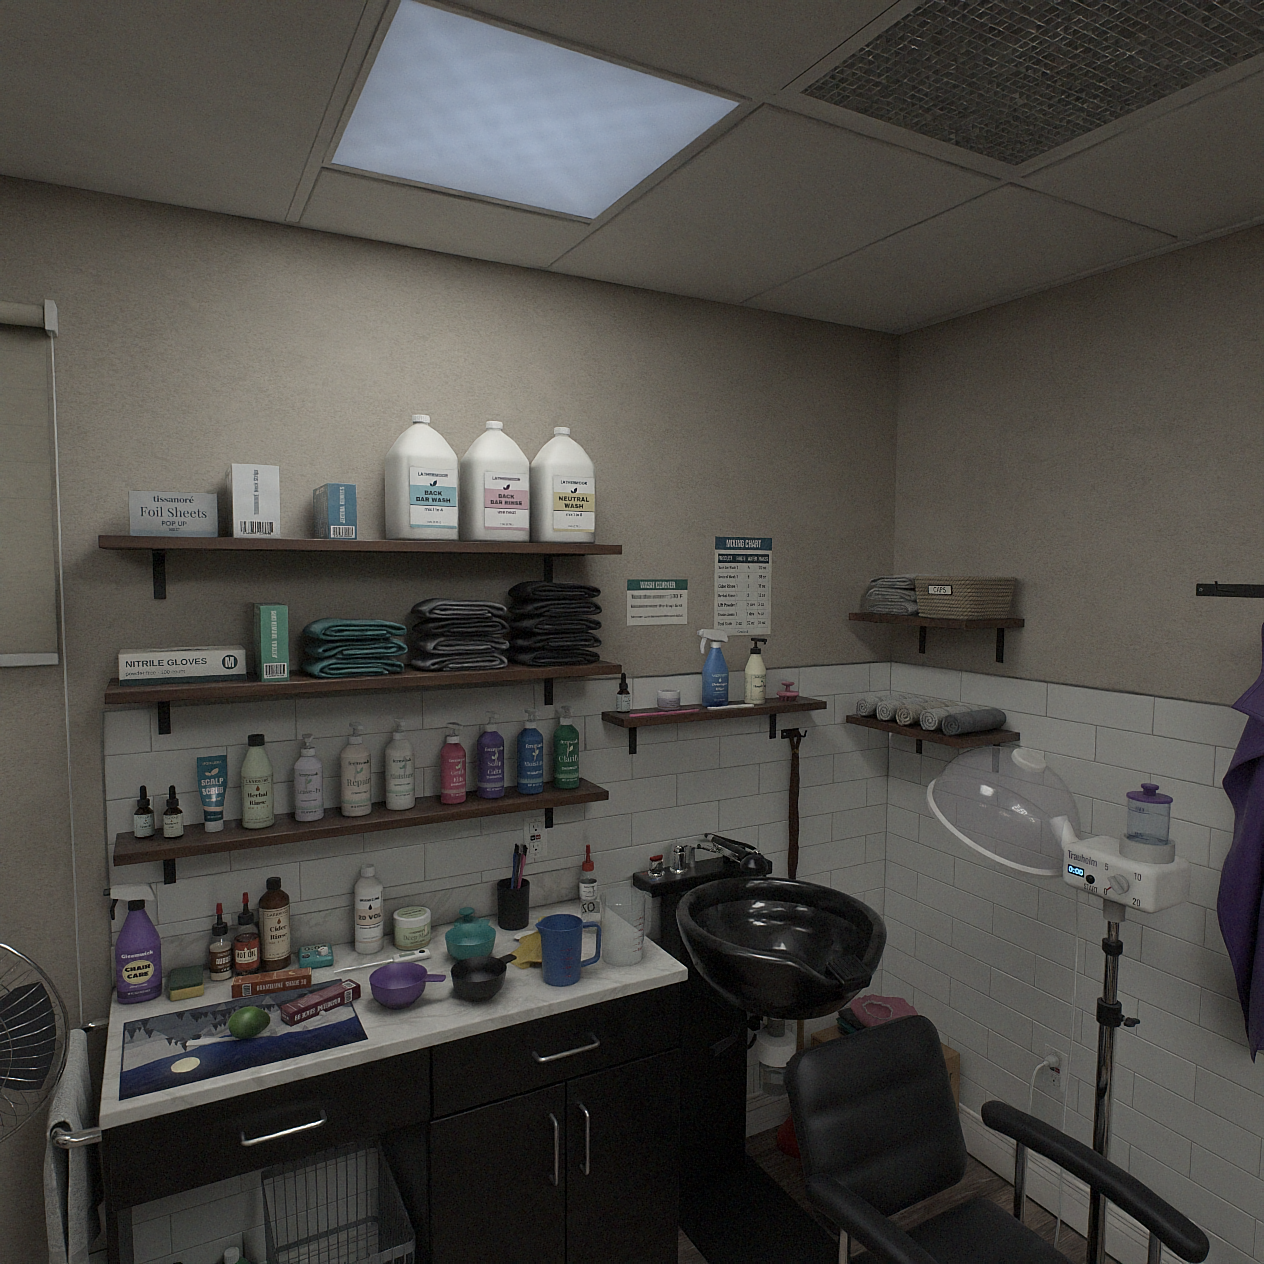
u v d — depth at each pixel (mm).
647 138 1567
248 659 2008
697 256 2161
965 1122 2731
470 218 1932
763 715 2729
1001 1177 2624
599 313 2370
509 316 2250
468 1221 1812
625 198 1822
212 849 1842
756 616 2687
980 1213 1879
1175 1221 1623
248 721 2017
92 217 1806
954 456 2711
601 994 1917
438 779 2243
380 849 2185
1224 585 2028
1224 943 2054
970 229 1975
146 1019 1772
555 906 2385
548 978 1934
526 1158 1867
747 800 2722
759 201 1833
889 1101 1931
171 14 1214
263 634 1825
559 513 2148
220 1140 1569
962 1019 2748
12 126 1526
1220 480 2032
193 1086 1547
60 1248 1537
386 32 1255
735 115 1495
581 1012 1907
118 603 1876
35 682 1814
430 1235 1787
